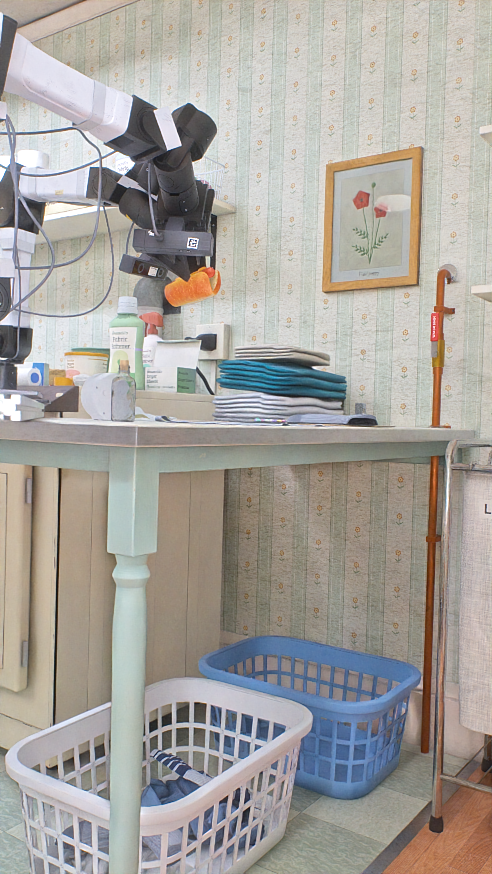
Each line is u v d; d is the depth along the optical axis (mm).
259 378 1989
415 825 1684
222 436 1117
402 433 1648
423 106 2119
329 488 2289
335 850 1582
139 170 1379
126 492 1029
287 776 1574
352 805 1769
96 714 1614
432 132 2104
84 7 2859
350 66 2248
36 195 1497
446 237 2081
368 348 2215
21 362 1597
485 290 1779
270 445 1308
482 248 2025
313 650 2186
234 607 2490
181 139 1140
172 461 1098
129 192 1380
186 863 1487
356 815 1725
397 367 2163
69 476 1864
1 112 948
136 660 1041
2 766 1913
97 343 2853
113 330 2116
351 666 2116
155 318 2401
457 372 2064
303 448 1398
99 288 2847
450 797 1821
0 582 1881
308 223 2330
